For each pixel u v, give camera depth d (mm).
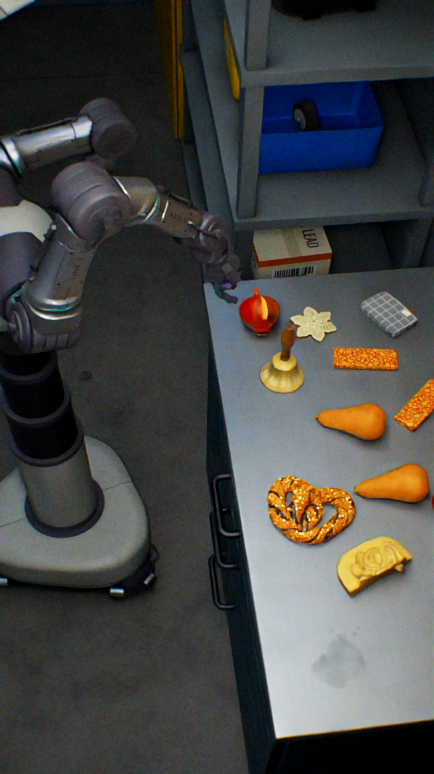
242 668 1972
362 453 1666
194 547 2477
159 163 3354
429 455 1667
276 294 1881
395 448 1674
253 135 1760
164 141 3425
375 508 1602
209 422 2231
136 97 3569
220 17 2368
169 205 1302
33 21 3839
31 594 2388
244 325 1831
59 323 1326
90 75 3640
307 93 2088
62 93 3571
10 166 1542
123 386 2777
